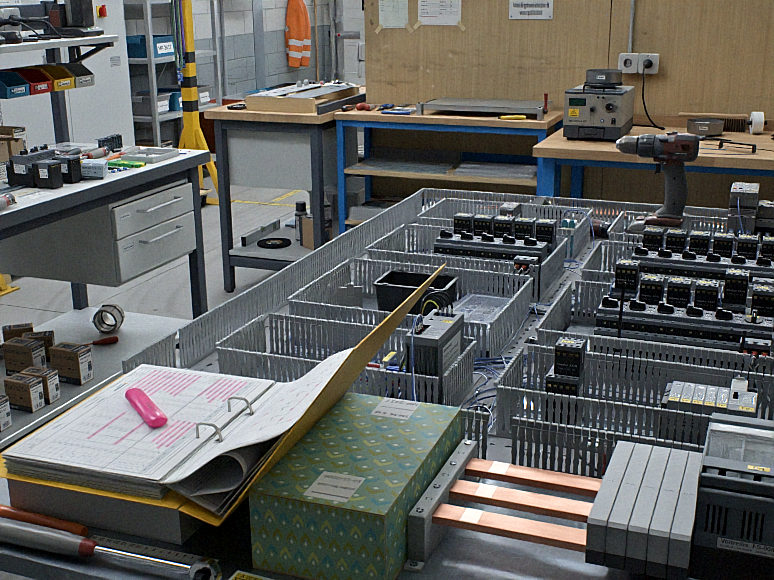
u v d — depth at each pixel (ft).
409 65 15.675
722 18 13.836
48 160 9.846
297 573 3.577
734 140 13.230
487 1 14.952
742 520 3.146
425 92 15.703
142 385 4.476
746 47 13.827
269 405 4.178
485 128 14.268
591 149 12.674
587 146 12.894
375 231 7.818
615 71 13.794
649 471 3.618
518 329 6.001
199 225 12.070
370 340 3.467
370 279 6.594
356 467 3.706
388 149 15.829
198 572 3.492
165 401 4.305
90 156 11.286
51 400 10.138
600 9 14.393
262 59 30.153
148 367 4.680
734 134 13.710
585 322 6.131
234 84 28.818
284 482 3.602
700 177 14.537
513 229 7.057
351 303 6.411
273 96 15.146
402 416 4.128
